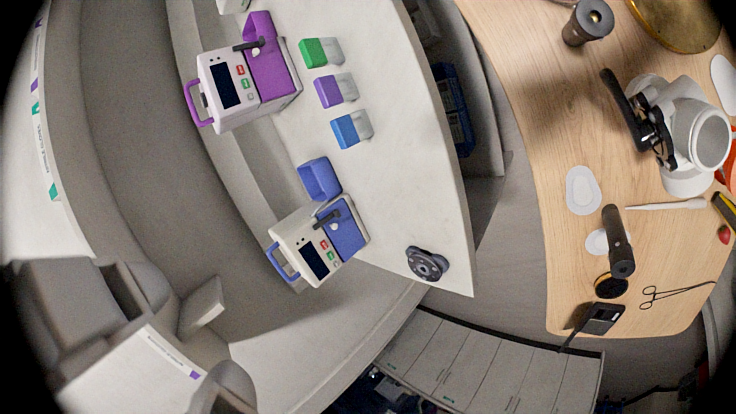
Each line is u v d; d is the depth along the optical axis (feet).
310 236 1.421
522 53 0.578
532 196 3.254
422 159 1.028
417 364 5.899
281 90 1.230
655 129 0.183
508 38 0.579
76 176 0.405
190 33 1.105
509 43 0.589
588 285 0.761
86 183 0.509
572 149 0.621
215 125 1.141
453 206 1.047
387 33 0.761
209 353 1.054
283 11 1.038
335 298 2.573
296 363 2.080
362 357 2.763
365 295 2.952
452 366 5.344
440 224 1.176
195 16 1.168
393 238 1.584
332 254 1.529
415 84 0.830
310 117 1.480
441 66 2.308
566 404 2.274
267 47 1.114
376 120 1.088
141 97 0.985
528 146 0.761
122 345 0.656
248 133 1.820
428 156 0.994
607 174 0.536
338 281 2.615
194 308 1.106
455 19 1.830
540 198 0.825
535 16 0.457
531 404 2.929
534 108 0.664
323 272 1.487
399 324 3.399
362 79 0.994
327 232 1.522
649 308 0.424
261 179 1.942
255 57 1.068
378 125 1.098
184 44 1.095
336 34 0.921
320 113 1.374
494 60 0.670
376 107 1.040
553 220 0.816
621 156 0.461
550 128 0.654
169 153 1.269
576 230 0.737
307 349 2.219
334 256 1.543
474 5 0.577
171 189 1.298
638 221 0.463
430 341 6.615
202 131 1.376
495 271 4.749
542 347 4.422
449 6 1.765
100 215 0.604
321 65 0.906
